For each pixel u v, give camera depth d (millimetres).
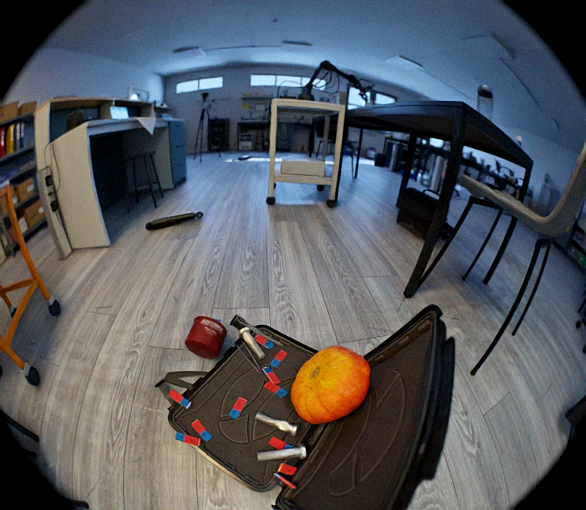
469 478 163
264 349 541
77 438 170
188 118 4680
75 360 363
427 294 780
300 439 334
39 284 371
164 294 691
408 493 76
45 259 738
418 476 88
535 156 2392
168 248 952
